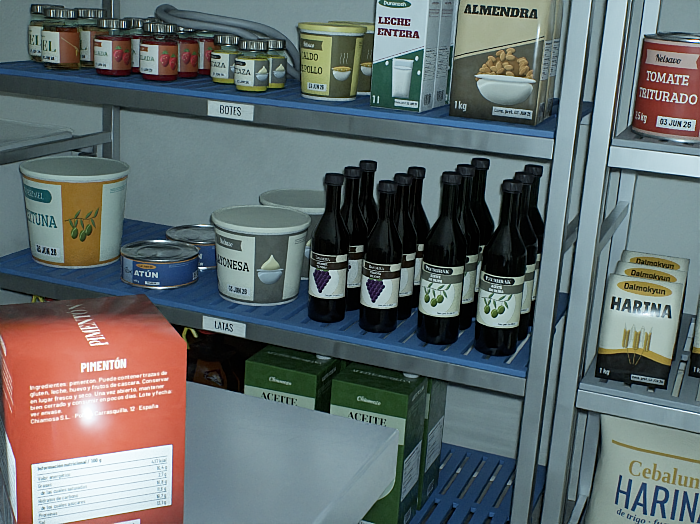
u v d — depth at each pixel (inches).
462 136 64.05
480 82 64.35
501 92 63.99
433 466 80.80
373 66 66.77
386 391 71.91
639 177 80.16
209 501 24.24
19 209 92.13
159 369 20.40
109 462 20.49
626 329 64.40
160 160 96.48
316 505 24.37
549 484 67.20
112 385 20.06
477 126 63.58
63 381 19.60
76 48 76.59
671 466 66.16
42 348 19.75
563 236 63.12
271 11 88.69
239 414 29.06
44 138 93.83
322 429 28.45
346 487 25.36
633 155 60.38
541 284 64.25
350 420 29.15
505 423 89.34
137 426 20.54
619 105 78.27
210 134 93.80
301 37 69.14
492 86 64.10
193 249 81.23
